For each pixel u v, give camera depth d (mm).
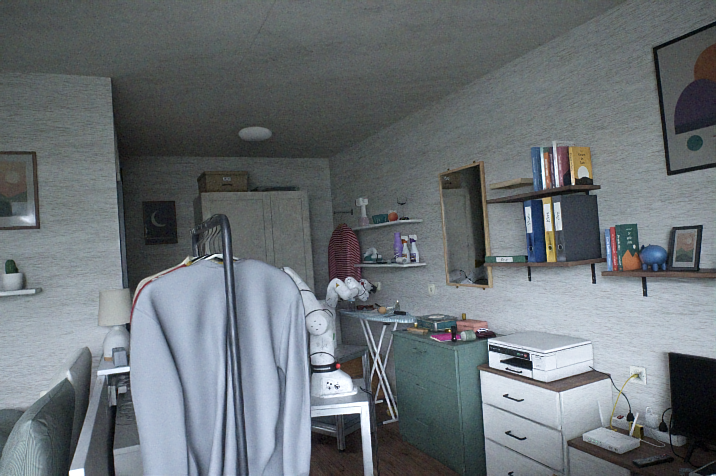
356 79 2966
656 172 2086
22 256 2409
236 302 1304
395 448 3324
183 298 1233
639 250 2181
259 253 4457
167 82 2771
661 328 2105
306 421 1414
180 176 4758
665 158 2027
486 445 2664
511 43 2568
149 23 2063
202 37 2240
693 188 1947
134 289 4532
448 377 2855
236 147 4566
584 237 2310
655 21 2040
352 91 3189
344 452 3318
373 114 3780
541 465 2302
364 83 3049
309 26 2216
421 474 2912
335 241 5017
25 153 2417
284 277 1413
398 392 3416
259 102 3274
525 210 2457
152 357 1165
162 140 4086
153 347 1168
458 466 2812
